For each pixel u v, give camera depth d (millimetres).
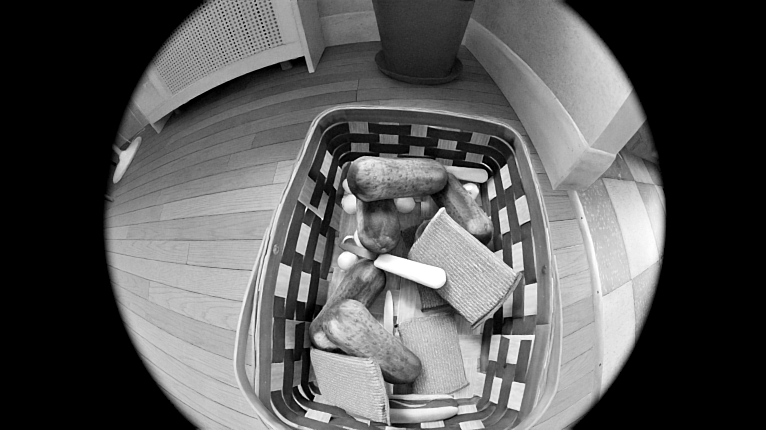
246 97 563
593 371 209
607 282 285
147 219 389
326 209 327
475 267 225
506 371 201
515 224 274
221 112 546
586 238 329
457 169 355
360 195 258
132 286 298
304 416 174
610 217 348
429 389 235
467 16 337
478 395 227
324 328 207
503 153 315
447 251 246
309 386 235
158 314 279
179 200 406
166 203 406
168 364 230
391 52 469
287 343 222
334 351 243
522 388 163
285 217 240
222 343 274
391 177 257
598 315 258
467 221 277
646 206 354
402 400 213
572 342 250
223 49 411
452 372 243
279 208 231
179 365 236
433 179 285
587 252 317
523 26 314
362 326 205
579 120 265
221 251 348
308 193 288
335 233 358
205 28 309
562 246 330
